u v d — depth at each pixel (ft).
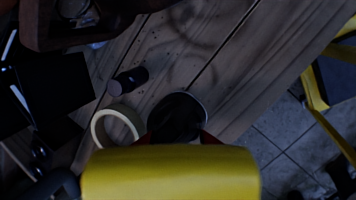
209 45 0.789
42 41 0.335
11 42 0.598
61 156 0.989
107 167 0.200
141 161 0.205
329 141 3.578
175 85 0.882
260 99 0.810
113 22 0.566
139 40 0.849
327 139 3.576
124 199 0.192
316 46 0.684
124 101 0.975
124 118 0.904
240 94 0.824
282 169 4.041
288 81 0.757
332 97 2.360
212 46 0.785
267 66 0.759
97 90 0.994
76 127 1.078
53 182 0.660
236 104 0.842
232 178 0.197
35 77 0.663
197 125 0.750
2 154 1.957
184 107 0.751
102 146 1.004
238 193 0.197
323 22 0.647
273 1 0.672
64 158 1.046
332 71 2.258
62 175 0.711
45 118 0.693
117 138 1.068
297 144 3.773
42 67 0.695
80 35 0.443
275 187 4.234
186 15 0.770
